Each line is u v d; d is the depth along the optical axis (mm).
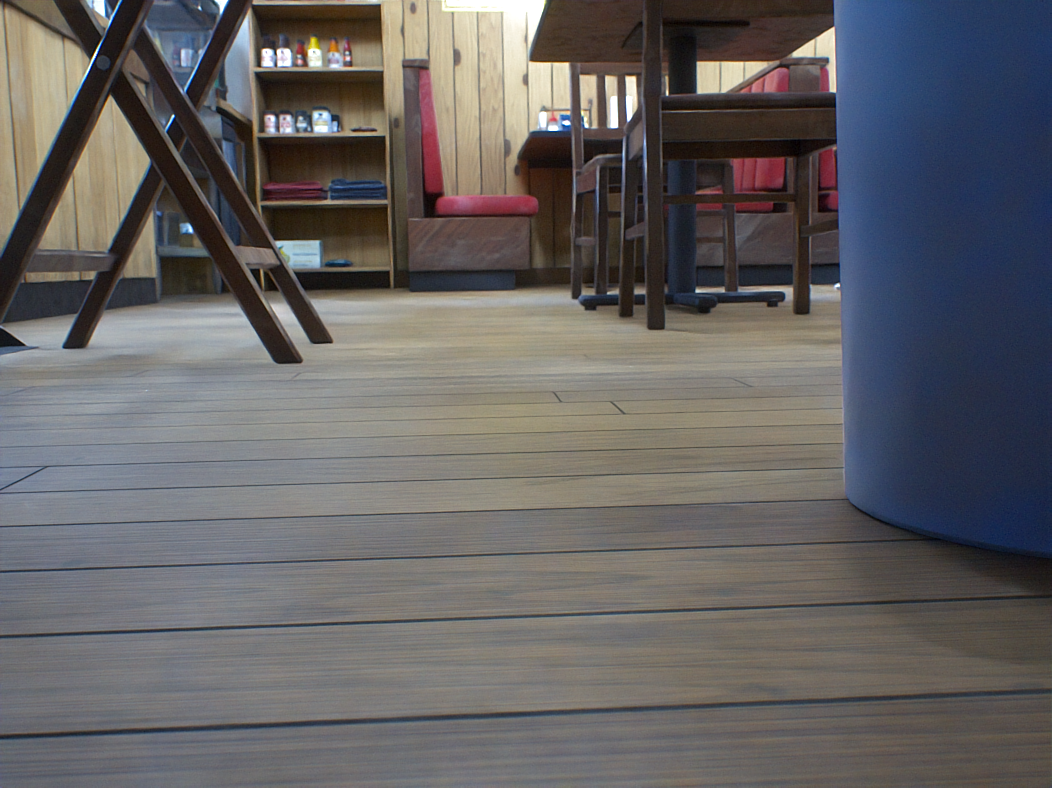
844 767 265
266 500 580
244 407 966
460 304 3319
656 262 1940
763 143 2335
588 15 2465
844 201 524
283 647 355
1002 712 295
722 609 386
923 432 474
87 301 1726
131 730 293
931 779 258
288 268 1720
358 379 1187
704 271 4946
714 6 1907
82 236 3152
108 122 3429
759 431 782
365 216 5907
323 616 386
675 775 262
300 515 543
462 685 321
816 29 2659
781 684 317
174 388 1129
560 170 5955
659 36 1916
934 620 371
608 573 433
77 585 429
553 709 302
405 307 3160
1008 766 264
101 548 486
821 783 257
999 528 451
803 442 732
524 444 744
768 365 1263
